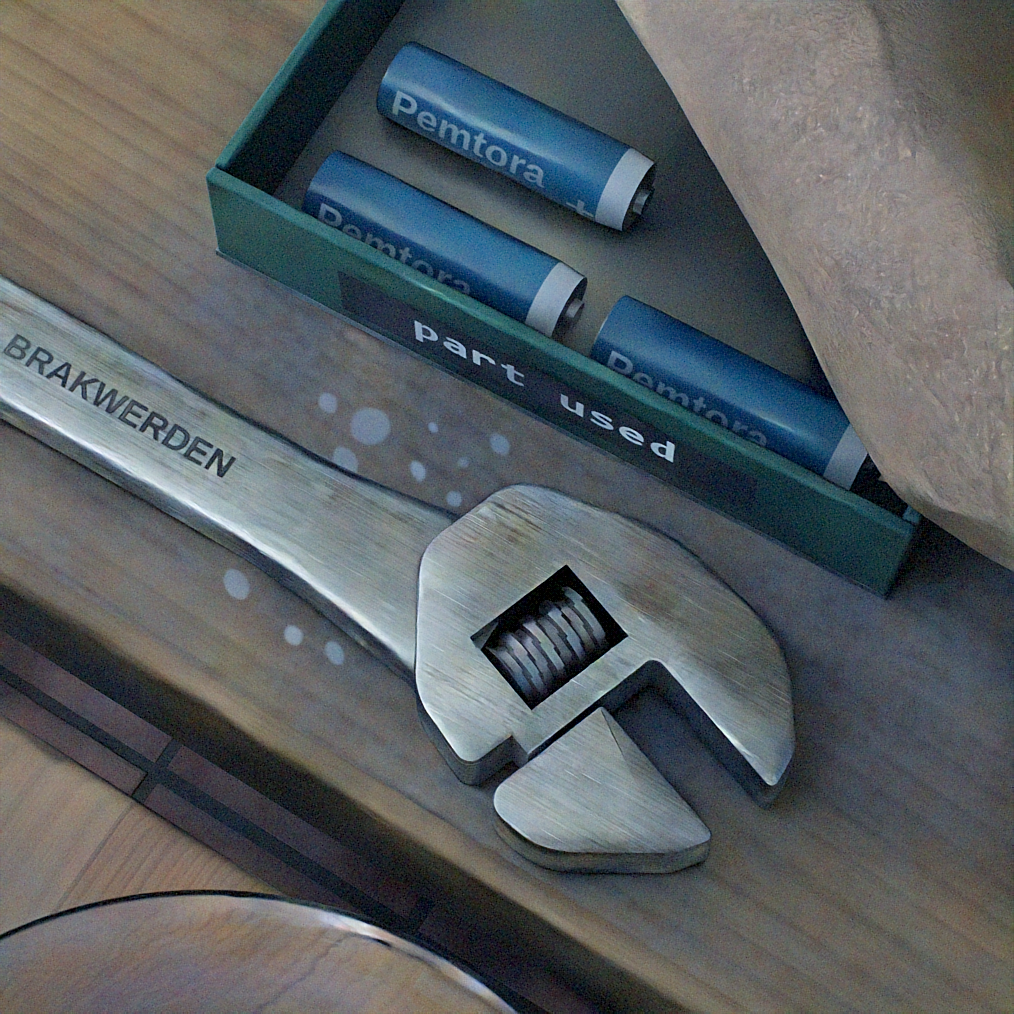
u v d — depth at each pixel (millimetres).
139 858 414
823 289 381
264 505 426
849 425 427
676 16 393
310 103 451
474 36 469
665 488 440
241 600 431
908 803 420
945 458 377
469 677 412
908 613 432
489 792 420
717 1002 408
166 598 431
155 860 414
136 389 434
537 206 457
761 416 428
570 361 417
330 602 421
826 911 413
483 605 416
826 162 376
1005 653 430
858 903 414
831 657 429
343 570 422
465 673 412
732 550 436
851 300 376
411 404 445
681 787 420
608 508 438
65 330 438
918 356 370
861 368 385
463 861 416
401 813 418
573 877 415
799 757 423
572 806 404
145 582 432
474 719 409
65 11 472
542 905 413
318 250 430
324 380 446
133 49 470
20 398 434
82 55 469
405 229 439
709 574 418
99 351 437
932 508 390
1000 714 426
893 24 381
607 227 455
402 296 428
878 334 375
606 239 455
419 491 439
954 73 382
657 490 439
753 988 408
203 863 415
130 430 431
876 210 369
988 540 385
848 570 430
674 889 414
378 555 423
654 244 454
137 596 431
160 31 471
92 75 468
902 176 367
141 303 451
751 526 435
